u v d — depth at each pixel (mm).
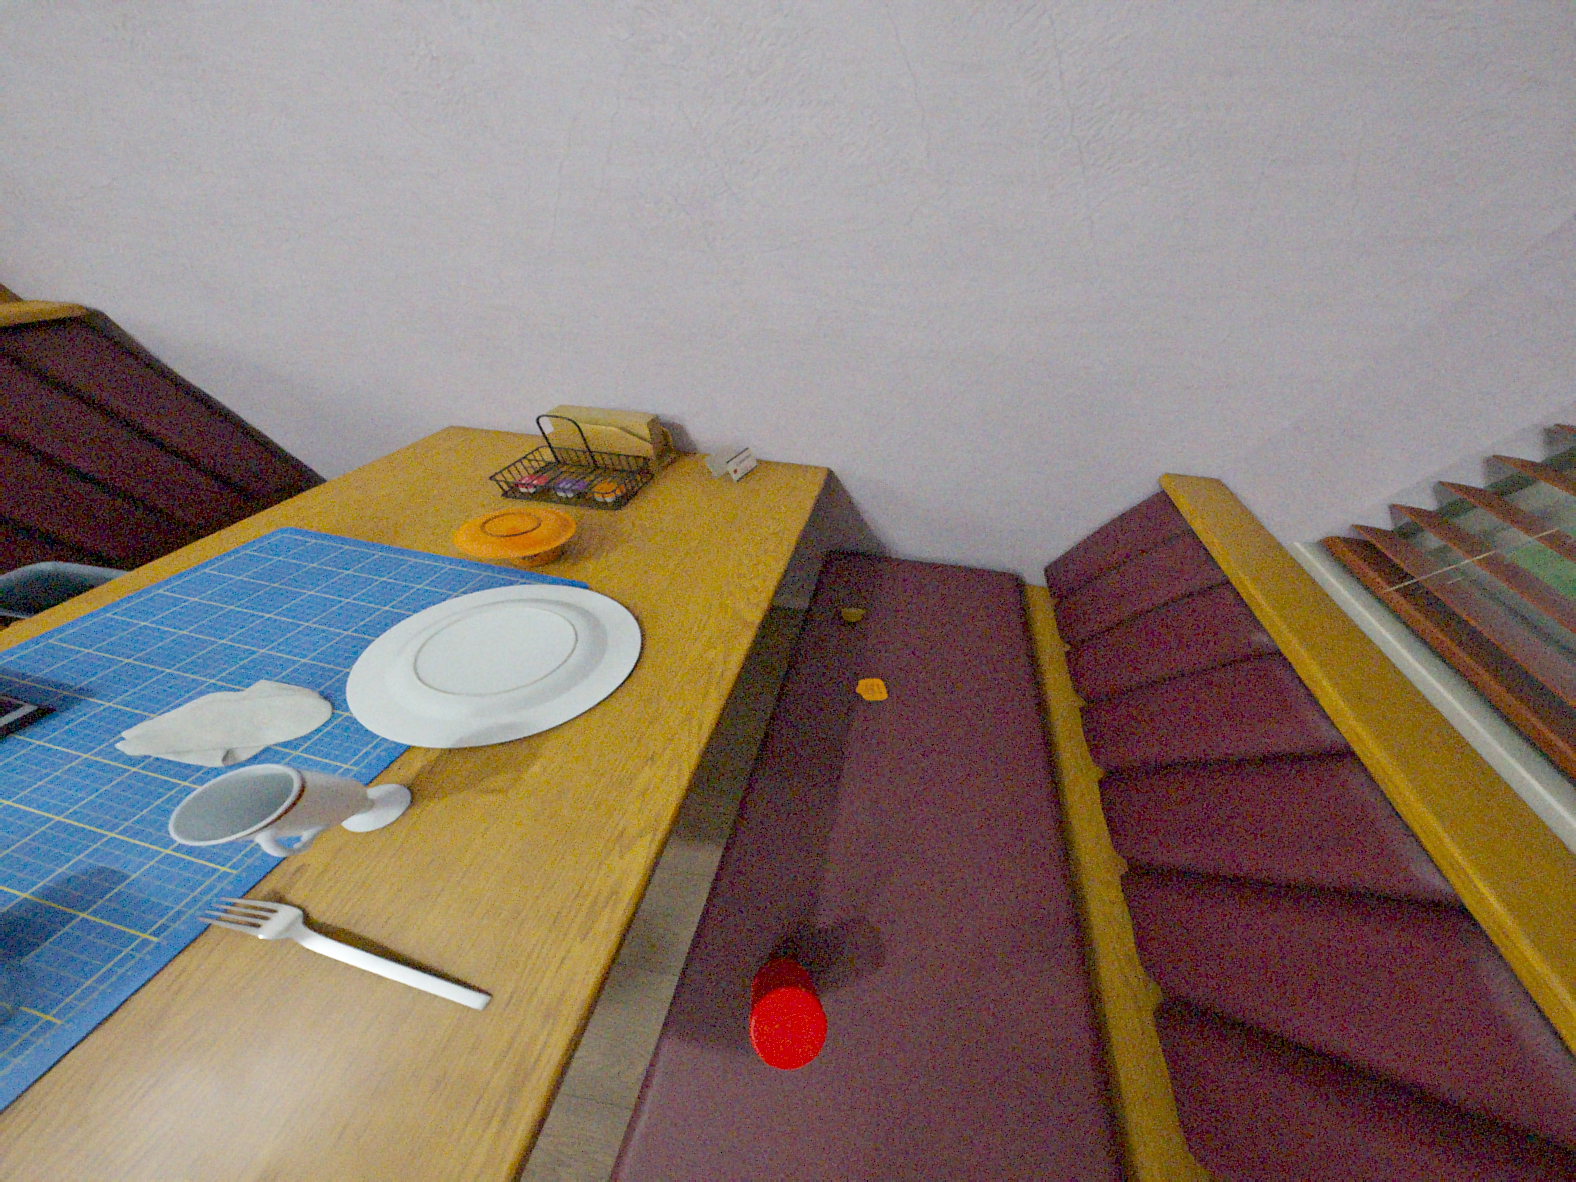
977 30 391
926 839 610
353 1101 259
